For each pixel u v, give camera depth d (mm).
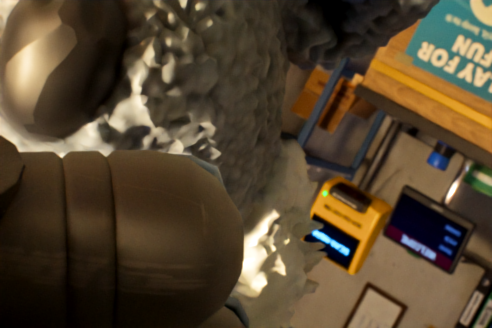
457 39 2759
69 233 113
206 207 118
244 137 245
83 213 114
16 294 112
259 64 243
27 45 209
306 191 281
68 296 114
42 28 208
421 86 2782
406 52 2810
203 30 228
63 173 118
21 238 112
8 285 112
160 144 231
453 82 2753
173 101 225
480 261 5615
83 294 114
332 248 2909
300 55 277
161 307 116
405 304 6003
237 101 239
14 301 113
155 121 224
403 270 6026
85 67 210
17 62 210
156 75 221
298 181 273
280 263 272
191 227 116
